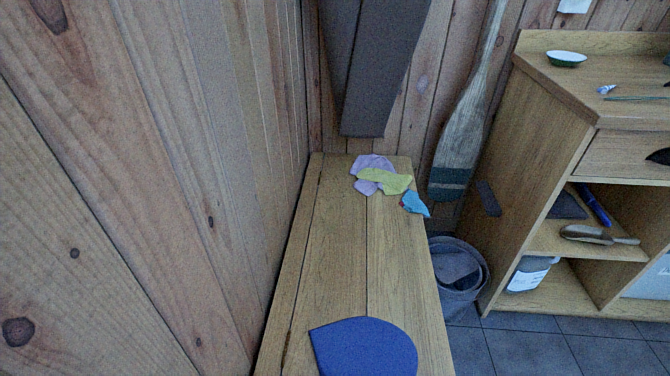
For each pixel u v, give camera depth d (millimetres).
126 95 275
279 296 797
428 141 1301
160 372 348
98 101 246
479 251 1275
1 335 185
